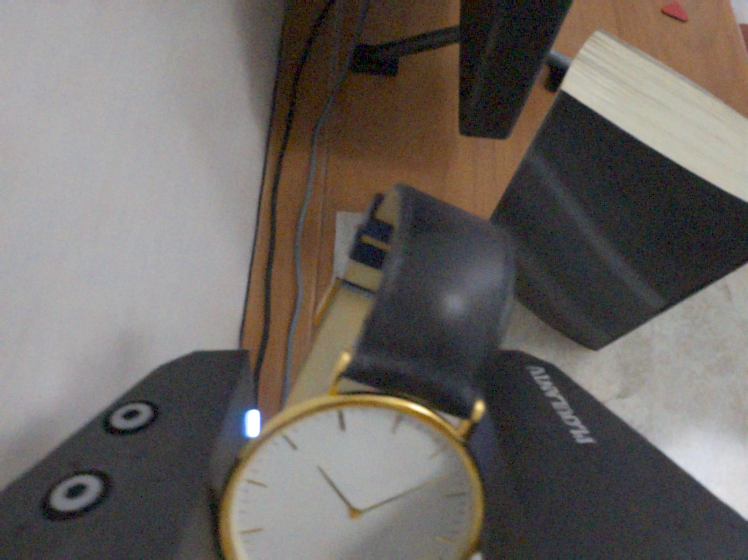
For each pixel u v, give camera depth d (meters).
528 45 0.292
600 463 0.073
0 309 0.114
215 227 0.283
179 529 0.062
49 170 0.129
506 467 0.073
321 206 0.397
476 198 0.407
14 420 0.120
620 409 0.350
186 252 0.237
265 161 0.421
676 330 0.373
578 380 0.356
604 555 0.060
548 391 0.088
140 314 0.189
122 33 0.163
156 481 0.069
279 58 0.461
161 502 0.066
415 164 0.415
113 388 0.170
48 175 0.128
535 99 0.447
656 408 0.351
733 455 0.342
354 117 0.429
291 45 0.455
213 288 0.285
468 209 0.402
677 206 0.227
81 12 0.139
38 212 0.125
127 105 0.169
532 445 0.076
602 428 0.080
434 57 0.458
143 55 0.179
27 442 0.126
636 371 0.360
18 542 0.061
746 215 0.211
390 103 0.437
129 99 0.171
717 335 0.373
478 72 0.316
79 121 0.141
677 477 0.071
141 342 0.191
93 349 0.156
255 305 0.364
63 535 0.062
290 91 0.436
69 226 0.139
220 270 0.298
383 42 0.461
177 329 0.230
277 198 0.397
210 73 0.258
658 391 0.356
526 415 0.082
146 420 0.080
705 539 0.062
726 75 0.469
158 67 0.193
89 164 0.148
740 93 0.461
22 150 0.118
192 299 0.249
